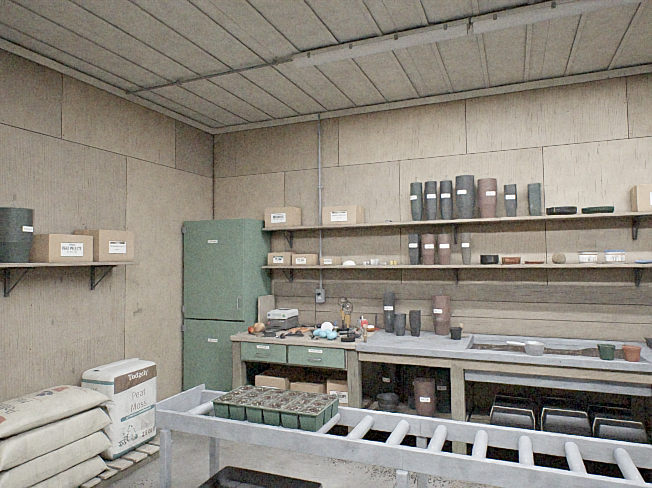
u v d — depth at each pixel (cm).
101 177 365.0
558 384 299.6
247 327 423.7
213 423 199.5
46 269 319.8
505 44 313.6
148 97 407.7
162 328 423.1
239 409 200.8
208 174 494.3
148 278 408.7
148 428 349.2
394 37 292.1
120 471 312.7
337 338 371.9
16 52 303.4
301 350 364.9
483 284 387.5
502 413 315.5
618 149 352.9
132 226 393.3
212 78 366.6
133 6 259.3
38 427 266.4
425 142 411.9
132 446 334.1
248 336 386.4
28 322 306.9
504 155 385.2
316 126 455.4
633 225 345.2
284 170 467.6
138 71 351.4
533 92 378.4
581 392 355.9
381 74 362.5
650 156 344.6
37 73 317.9
